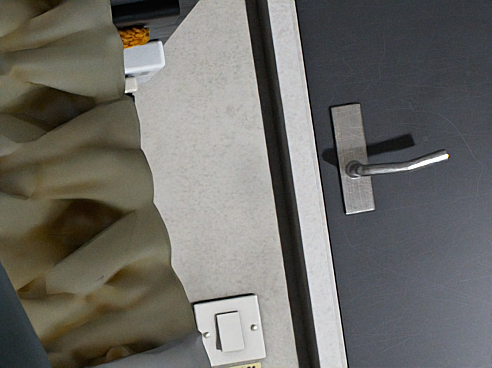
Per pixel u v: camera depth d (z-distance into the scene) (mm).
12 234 241
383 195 1786
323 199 1760
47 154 243
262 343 1720
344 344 1773
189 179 1711
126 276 246
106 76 246
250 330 1718
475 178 1790
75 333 243
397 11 1771
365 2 1769
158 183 1710
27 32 245
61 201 248
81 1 244
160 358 240
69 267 242
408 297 1797
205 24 1699
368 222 1788
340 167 1777
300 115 1711
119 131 245
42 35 244
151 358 240
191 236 1716
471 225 1793
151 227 246
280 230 1827
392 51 1774
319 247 1723
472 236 1794
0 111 244
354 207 1781
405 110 1780
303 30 1768
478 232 1794
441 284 1797
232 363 1729
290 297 1833
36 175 241
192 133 1708
